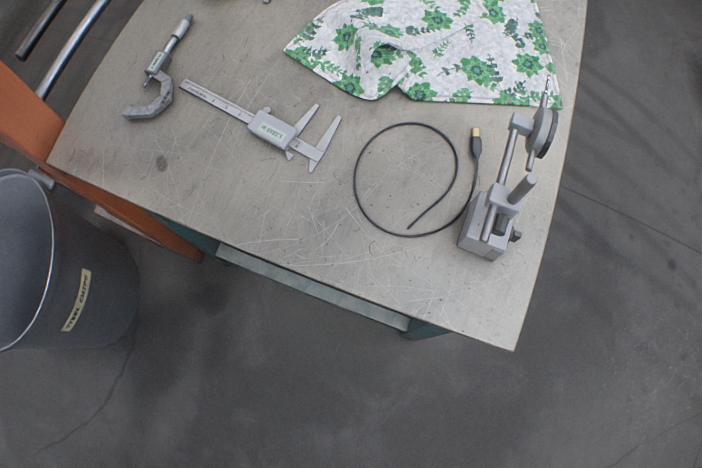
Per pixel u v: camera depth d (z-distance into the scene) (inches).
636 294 57.62
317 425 53.35
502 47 25.53
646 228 60.05
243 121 24.06
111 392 53.43
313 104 24.47
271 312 56.71
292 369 55.02
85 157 23.68
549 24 26.35
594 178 61.79
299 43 25.29
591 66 66.82
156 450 51.75
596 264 58.65
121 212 36.06
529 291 22.13
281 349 55.60
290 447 52.57
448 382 54.83
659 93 66.20
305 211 22.99
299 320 56.53
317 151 23.61
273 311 56.74
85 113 24.43
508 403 54.14
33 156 23.61
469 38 25.63
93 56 66.58
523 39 25.76
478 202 20.94
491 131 24.23
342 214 22.97
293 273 51.04
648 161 62.79
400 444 52.87
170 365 54.70
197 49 25.45
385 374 55.04
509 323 21.73
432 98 24.48
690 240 59.71
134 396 53.46
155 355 54.95
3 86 18.49
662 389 54.14
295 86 24.75
